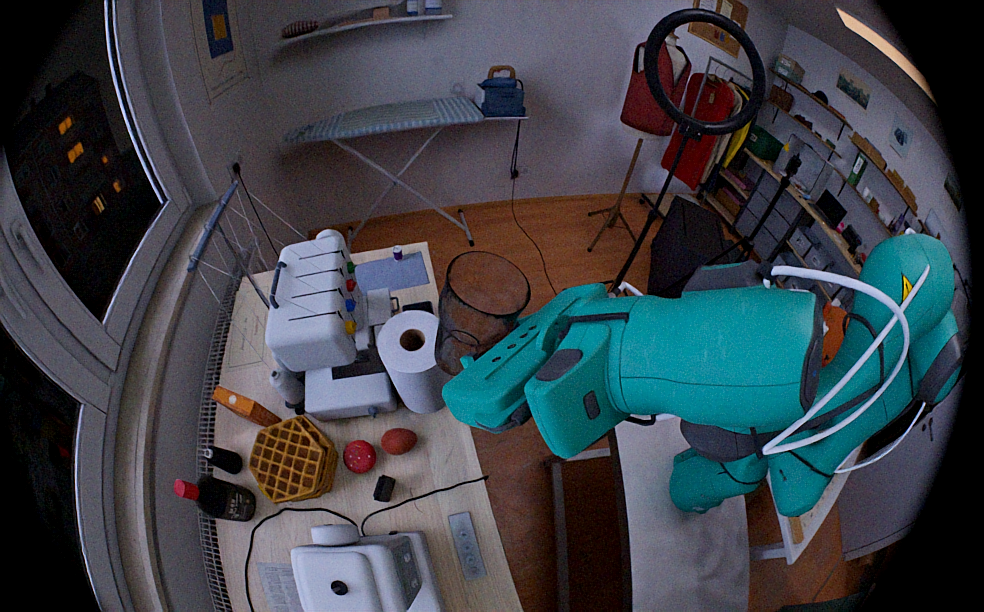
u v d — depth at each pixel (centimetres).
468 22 130.3
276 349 45.9
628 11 129.7
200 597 25.9
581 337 20.1
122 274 47.2
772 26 113.8
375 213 219.0
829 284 138.3
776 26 112.0
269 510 47.5
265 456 49.1
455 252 206.0
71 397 20.5
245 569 35.8
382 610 22.2
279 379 55.1
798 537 30.9
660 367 15.8
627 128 150.6
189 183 80.5
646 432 64.2
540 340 25.6
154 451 39.8
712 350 13.1
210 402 64.6
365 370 63.5
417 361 49.9
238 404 50.9
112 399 35.7
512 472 122.5
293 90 133.2
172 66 46.4
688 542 44.8
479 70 155.9
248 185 117.9
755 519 90.3
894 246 8.0
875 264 10.7
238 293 83.8
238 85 95.9
